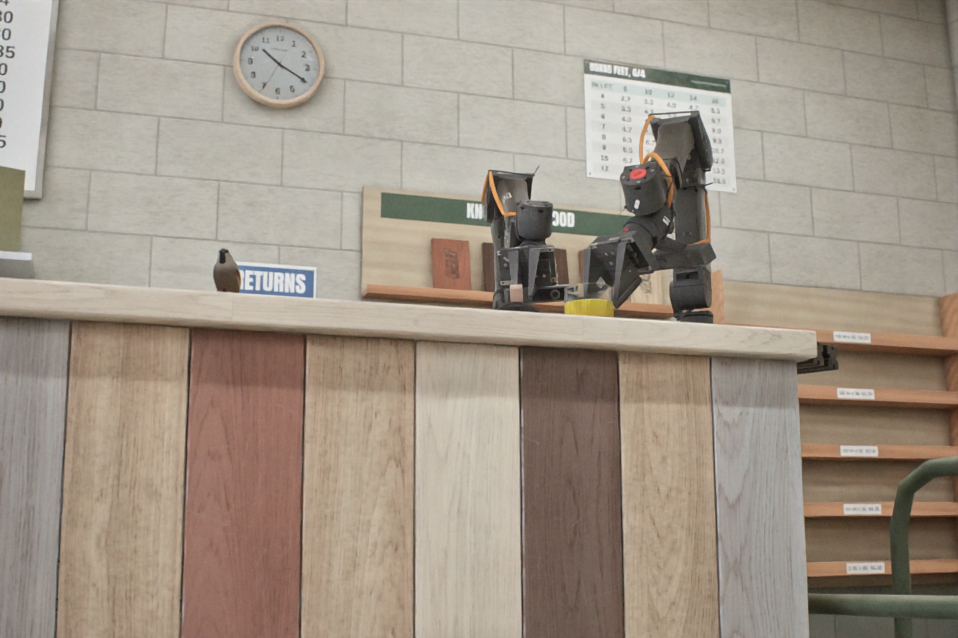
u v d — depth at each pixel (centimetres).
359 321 151.8
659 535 162.4
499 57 432.4
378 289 390.8
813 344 172.3
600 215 430.8
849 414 447.6
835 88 477.7
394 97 416.4
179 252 382.4
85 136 380.0
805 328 432.5
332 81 410.4
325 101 408.1
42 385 141.2
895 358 459.3
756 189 455.9
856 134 476.5
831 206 465.4
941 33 502.3
